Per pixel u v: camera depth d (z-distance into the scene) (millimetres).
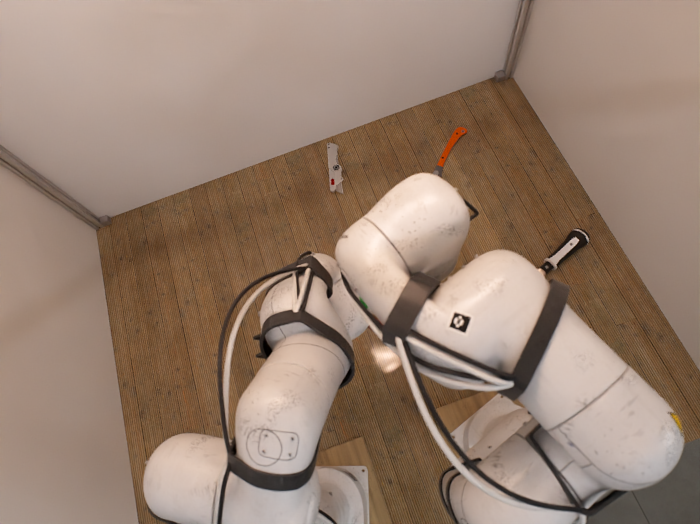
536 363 349
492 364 367
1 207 825
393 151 1105
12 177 886
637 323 899
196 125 968
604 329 903
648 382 860
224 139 1030
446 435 352
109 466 860
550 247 974
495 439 606
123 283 1070
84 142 912
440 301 380
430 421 352
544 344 350
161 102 888
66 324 886
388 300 383
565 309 368
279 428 396
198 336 1002
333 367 480
